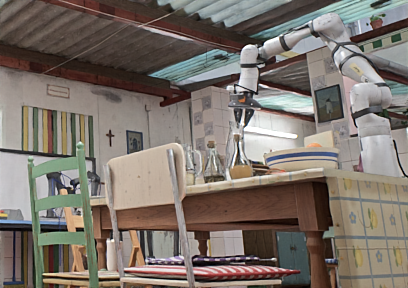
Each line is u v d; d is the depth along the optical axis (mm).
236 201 1716
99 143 6131
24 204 5319
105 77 6231
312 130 8405
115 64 6279
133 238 2885
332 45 2037
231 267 1432
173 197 1413
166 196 1438
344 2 4622
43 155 5536
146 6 4668
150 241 3603
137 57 6006
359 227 1388
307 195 1499
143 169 1538
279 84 6292
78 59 6094
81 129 6021
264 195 1629
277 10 4817
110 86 6283
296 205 1533
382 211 1462
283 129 8018
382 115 4424
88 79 6091
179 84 6975
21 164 5402
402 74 5359
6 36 5574
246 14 4900
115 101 6404
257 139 7647
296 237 6647
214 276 1355
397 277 1431
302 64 5502
